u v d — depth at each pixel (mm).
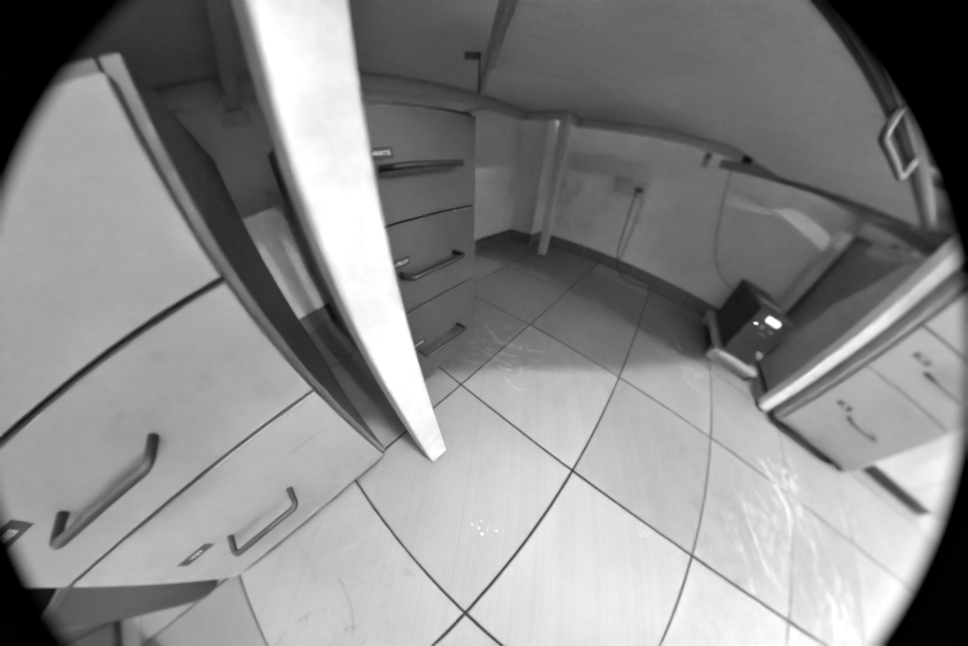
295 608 207
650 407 493
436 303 417
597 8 75
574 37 123
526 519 342
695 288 803
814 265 332
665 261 852
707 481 343
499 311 761
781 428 393
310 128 55
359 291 120
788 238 400
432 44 223
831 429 247
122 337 55
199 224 76
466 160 277
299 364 186
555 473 399
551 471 402
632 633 187
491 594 257
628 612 212
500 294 839
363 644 190
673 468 378
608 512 337
